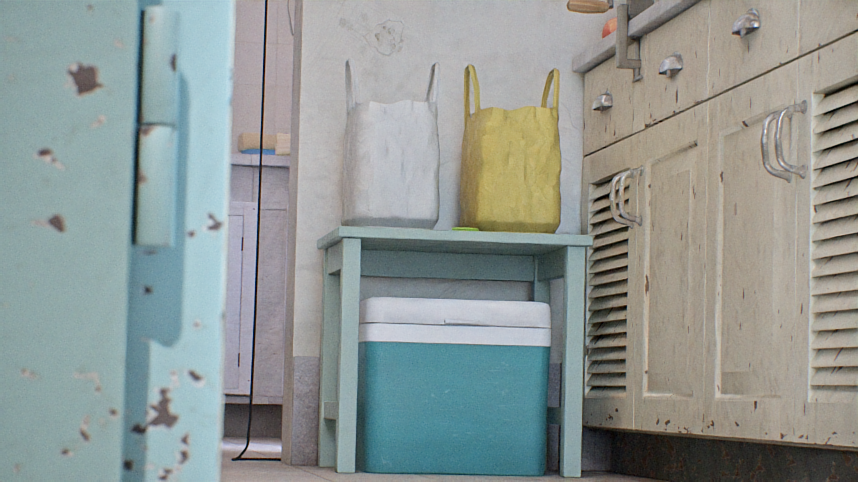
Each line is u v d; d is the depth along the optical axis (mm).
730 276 3475
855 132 2934
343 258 4088
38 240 774
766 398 3270
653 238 3960
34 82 777
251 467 4249
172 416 820
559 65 4597
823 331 3069
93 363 779
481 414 4140
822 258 3088
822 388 3056
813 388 3079
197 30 831
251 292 6931
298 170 4493
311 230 4489
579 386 4143
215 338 824
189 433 820
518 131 4203
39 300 773
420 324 4376
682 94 3794
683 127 3781
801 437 3098
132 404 817
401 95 4538
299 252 4482
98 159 784
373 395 4115
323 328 4389
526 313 4165
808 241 3099
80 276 779
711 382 3555
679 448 3990
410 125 4168
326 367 4384
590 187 4490
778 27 3271
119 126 788
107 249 783
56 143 779
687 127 3755
